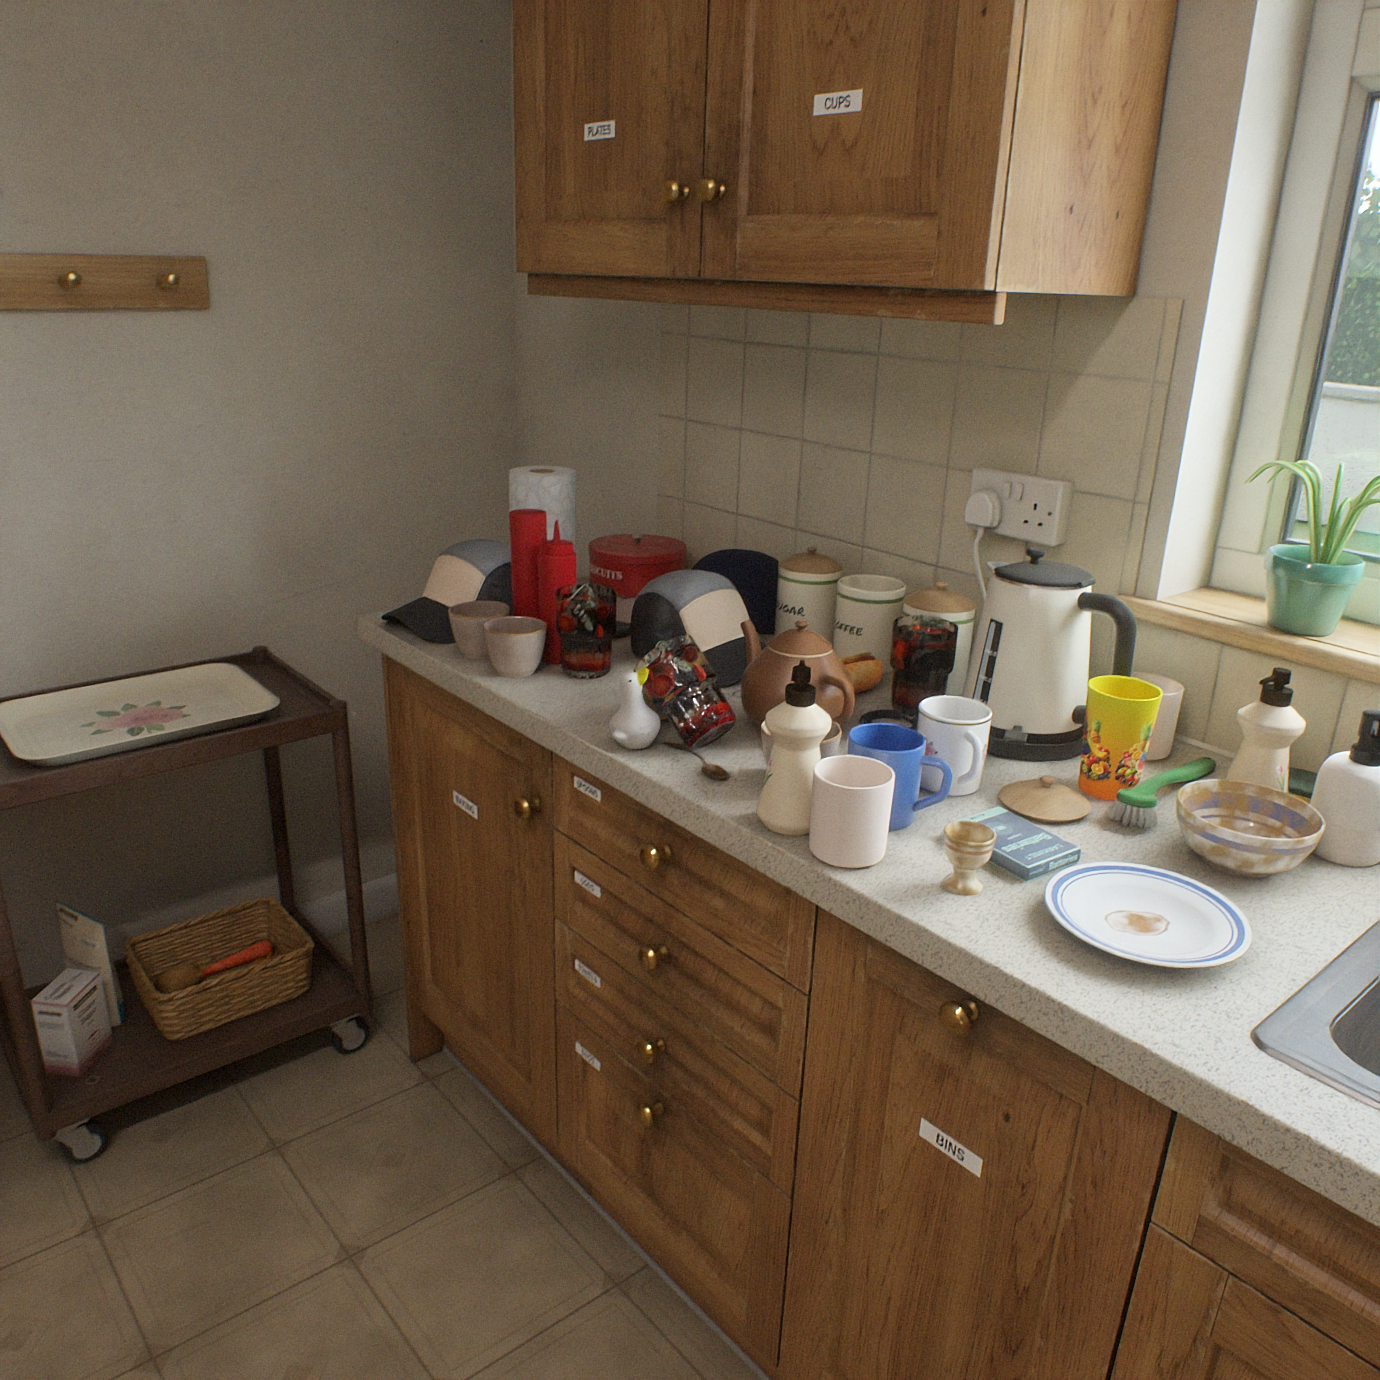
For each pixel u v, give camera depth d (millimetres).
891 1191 1186
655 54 1507
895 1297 1217
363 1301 1674
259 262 2086
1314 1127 782
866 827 1094
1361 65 1264
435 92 2202
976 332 1571
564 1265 1751
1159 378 1384
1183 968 965
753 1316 1442
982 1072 1056
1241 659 1377
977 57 1143
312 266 2150
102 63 1831
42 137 1808
